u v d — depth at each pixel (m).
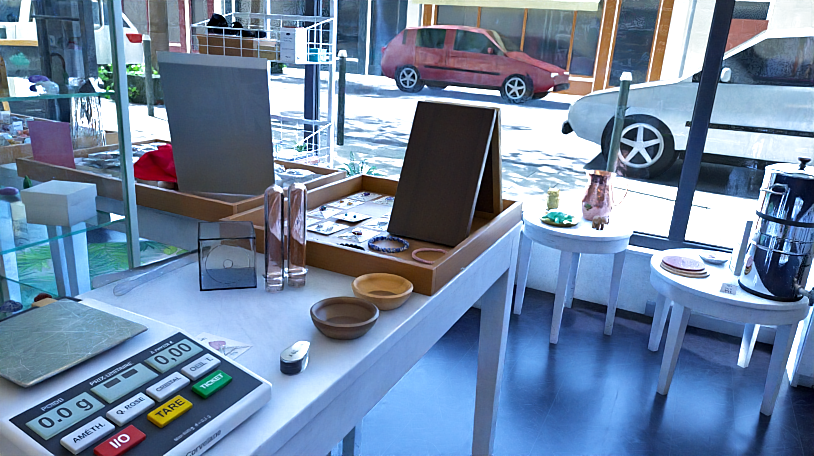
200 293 0.821
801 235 1.823
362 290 0.838
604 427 1.907
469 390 2.061
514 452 1.762
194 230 1.199
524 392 2.071
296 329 0.740
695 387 2.173
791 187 1.802
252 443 0.531
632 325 2.636
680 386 2.173
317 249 0.928
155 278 0.860
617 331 2.570
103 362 0.549
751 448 1.852
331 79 2.983
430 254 1.010
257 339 0.710
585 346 2.421
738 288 1.980
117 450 0.461
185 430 0.501
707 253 2.275
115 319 0.604
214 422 0.518
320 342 0.712
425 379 2.110
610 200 2.423
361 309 0.769
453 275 0.932
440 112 1.088
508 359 2.282
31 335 0.564
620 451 1.797
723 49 2.402
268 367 0.652
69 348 0.546
